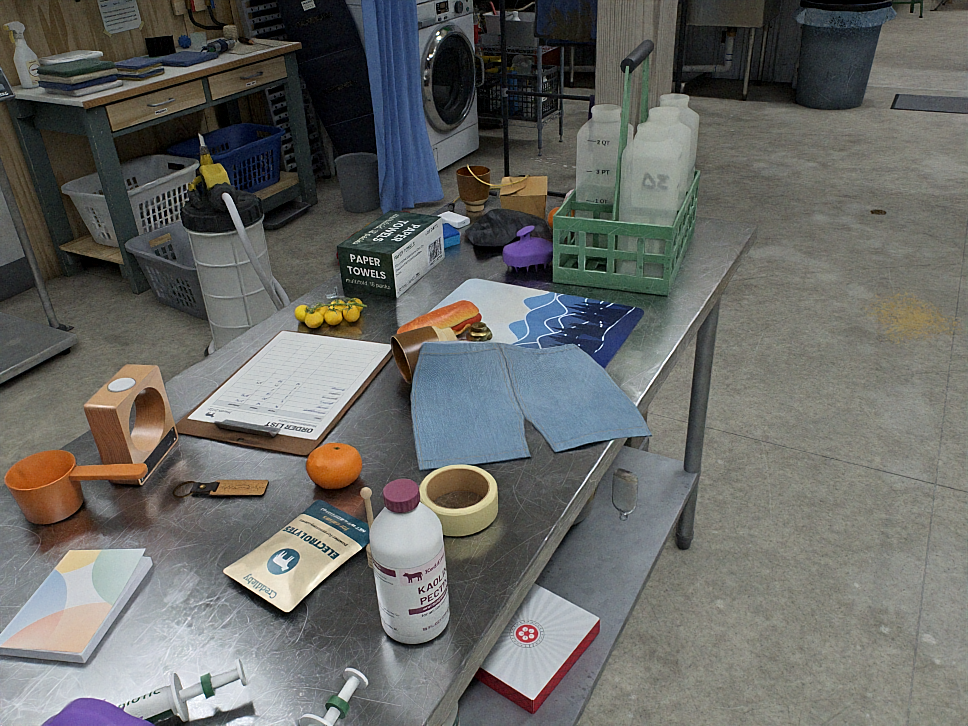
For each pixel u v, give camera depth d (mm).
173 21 4208
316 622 878
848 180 4644
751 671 1868
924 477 2421
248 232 2883
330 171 5063
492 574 927
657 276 1502
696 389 1949
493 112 5389
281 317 1495
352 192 4458
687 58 6971
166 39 4038
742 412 2741
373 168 4433
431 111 4757
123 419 1041
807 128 5561
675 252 1505
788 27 6516
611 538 1882
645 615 2018
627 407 1195
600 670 1578
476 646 844
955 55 7296
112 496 1075
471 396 1238
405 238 1559
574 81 7077
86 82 3355
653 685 1846
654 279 1497
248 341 1422
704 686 1839
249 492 1064
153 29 4115
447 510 969
